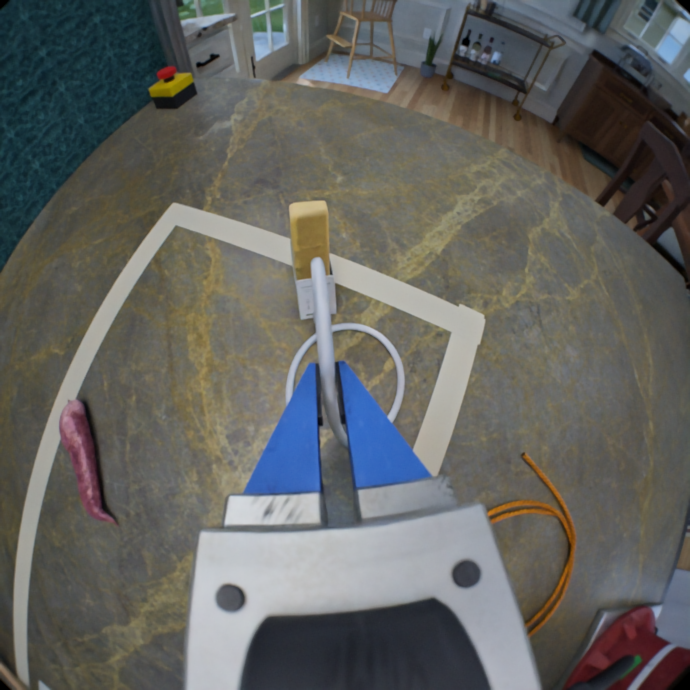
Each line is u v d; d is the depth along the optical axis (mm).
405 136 400
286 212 335
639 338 318
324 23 1848
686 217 652
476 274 323
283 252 317
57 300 285
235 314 292
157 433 250
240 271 307
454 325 301
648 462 259
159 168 359
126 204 335
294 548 52
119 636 168
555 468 258
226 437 255
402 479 84
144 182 349
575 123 1611
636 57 806
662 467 257
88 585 185
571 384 289
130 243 314
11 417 232
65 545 196
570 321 314
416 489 79
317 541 53
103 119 359
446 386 281
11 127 194
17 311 276
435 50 1772
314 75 1919
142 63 349
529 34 1225
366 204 345
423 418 270
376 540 53
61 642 142
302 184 351
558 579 216
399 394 269
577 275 339
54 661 122
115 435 245
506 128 1846
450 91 1978
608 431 272
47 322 275
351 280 310
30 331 269
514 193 378
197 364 274
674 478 250
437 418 271
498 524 240
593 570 216
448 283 317
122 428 248
